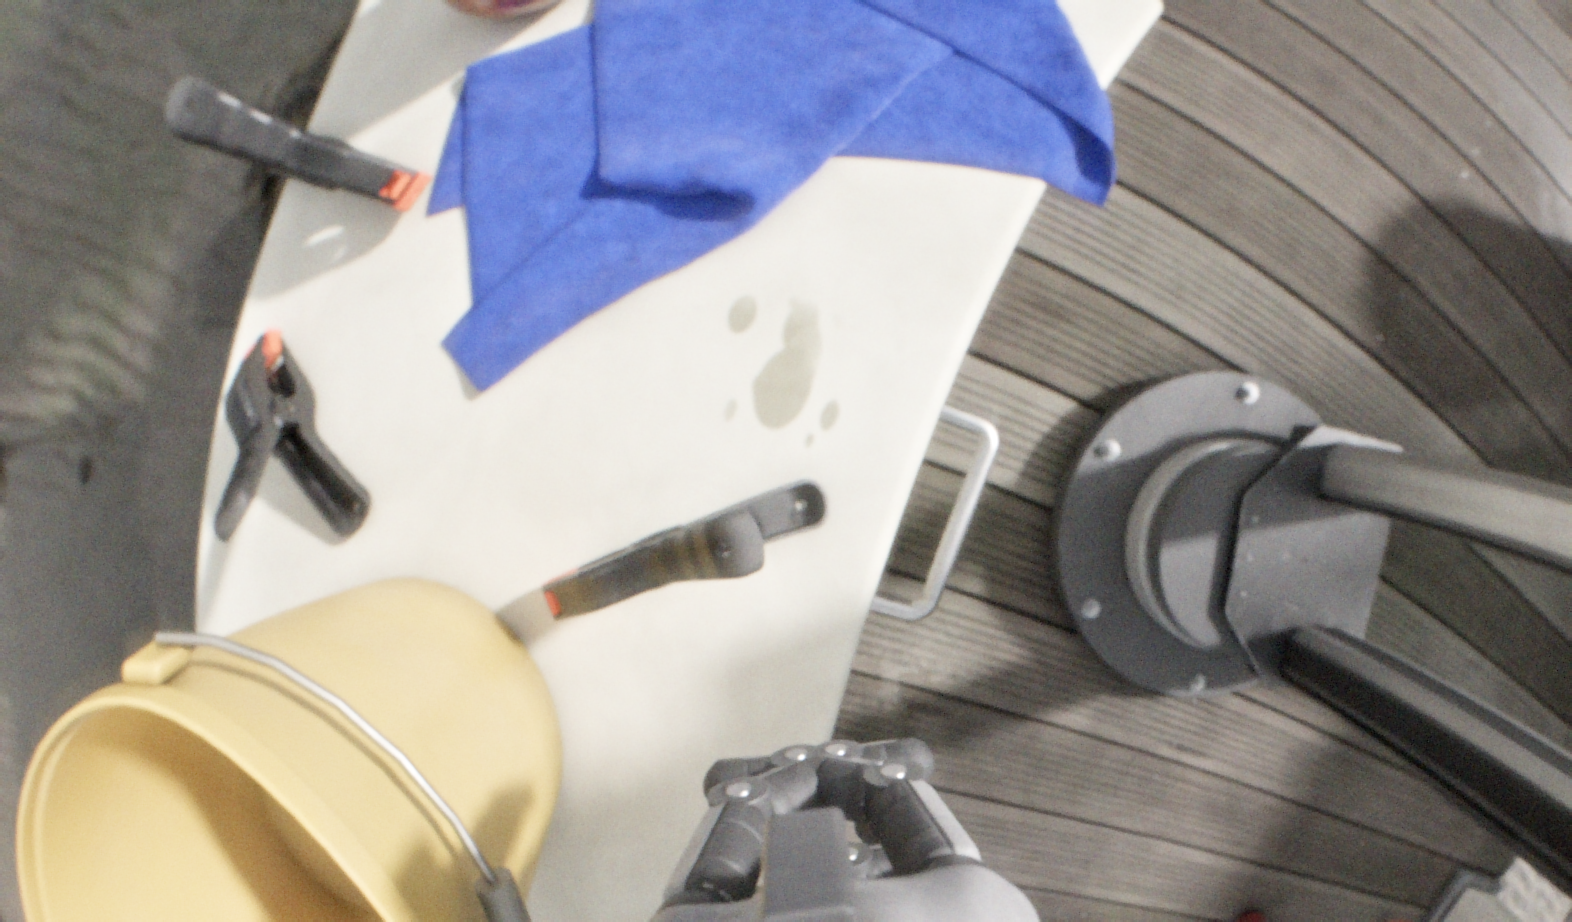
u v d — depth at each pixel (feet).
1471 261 2.366
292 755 0.390
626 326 0.746
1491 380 2.850
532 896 1.289
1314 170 1.958
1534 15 1.080
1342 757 4.211
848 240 0.791
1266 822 4.332
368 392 0.561
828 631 1.224
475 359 0.641
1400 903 5.390
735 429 0.936
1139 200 1.953
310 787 0.396
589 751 1.171
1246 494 2.477
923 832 0.526
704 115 0.522
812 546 1.115
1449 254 2.329
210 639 0.277
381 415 0.606
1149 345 2.393
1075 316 2.235
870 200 0.753
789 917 0.308
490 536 0.855
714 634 1.143
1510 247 2.321
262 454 0.382
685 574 0.839
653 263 0.673
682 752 1.254
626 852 1.327
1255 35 1.404
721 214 0.667
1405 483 2.109
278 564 0.630
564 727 1.121
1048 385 2.405
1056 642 3.154
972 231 0.843
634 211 0.606
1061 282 2.125
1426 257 2.329
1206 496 2.482
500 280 0.571
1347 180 2.008
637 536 0.979
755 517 1.019
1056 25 0.558
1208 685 3.395
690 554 0.806
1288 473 2.461
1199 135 1.779
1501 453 3.162
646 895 1.405
